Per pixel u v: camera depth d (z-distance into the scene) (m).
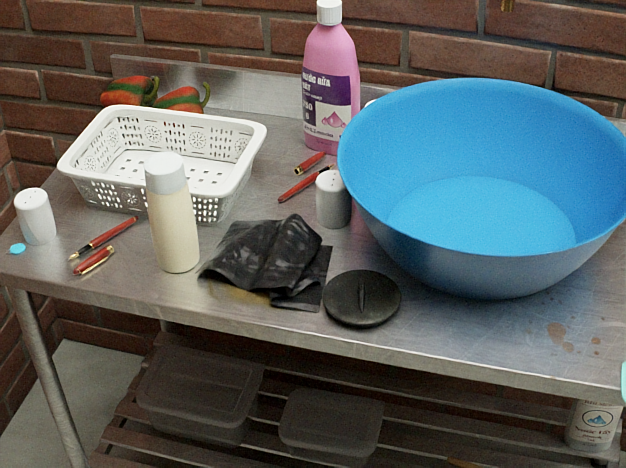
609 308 1.142
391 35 1.368
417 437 1.656
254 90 1.483
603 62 1.293
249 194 1.343
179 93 1.433
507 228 1.265
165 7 1.449
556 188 1.307
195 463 1.625
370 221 1.121
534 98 1.309
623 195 1.166
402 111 1.312
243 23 1.427
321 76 1.328
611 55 1.285
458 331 1.120
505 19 1.295
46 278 1.212
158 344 1.856
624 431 1.782
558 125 1.299
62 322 2.073
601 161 1.241
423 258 1.085
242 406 1.724
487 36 1.325
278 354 1.923
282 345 1.900
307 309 1.153
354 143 1.243
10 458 1.847
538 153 1.326
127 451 1.863
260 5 1.396
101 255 1.229
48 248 1.261
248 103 1.503
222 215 1.283
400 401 1.910
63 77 1.599
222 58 1.481
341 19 1.290
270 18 1.409
